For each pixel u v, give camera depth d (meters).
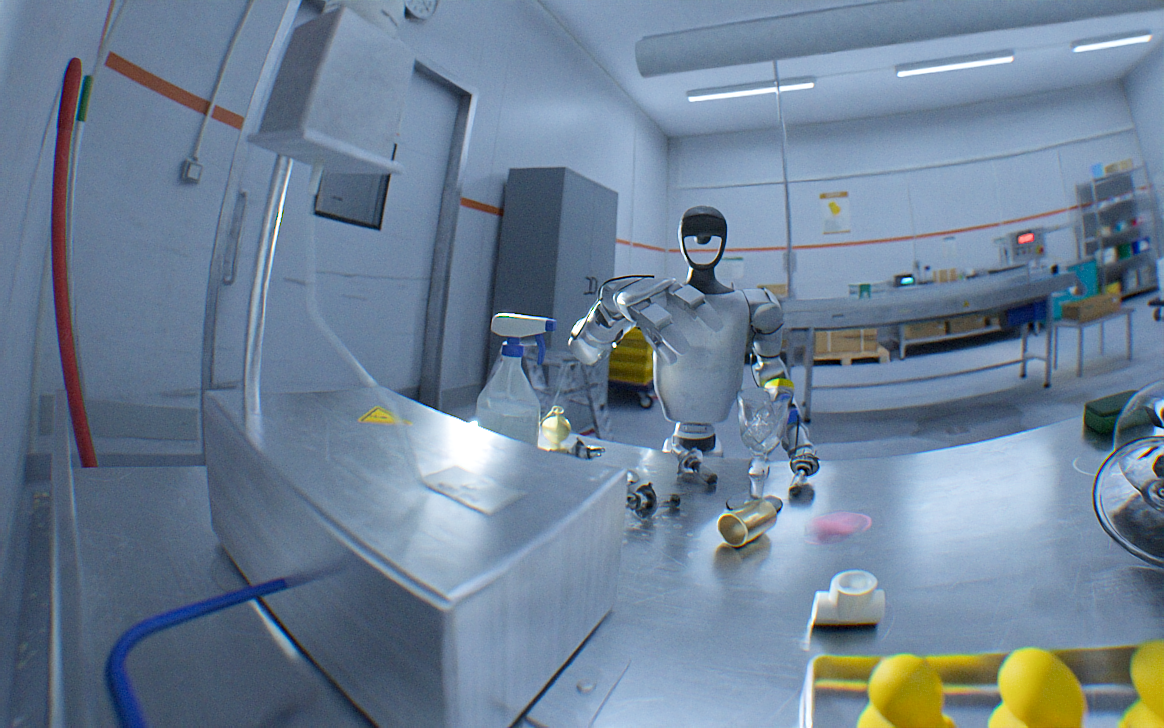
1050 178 4.010
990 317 3.491
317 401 0.262
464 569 0.109
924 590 0.127
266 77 1.481
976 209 4.445
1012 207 4.185
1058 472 0.185
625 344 3.466
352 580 0.095
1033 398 1.510
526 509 0.175
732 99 5.331
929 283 4.044
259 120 1.524
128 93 0.930
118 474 0.126
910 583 0.141
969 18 2.576
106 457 0.461
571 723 0.068
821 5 3.388
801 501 0.338
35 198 0.271
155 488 0.141
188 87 1.160
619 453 0.529
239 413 0.185
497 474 0.216
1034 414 1.302
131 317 0.769
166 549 0.093
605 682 0.099
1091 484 0.138
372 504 0.144
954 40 3.605
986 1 2.512
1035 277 2.057
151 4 1.023
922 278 4.401
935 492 0.266
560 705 0.080
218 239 1.179
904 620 0.106
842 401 2.667
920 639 0.084
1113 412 0.201
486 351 2.444
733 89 4.922
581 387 1.559
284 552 0.110
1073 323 1.732
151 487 0.139
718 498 0.376
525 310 2.405
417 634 0.075
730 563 0.237
